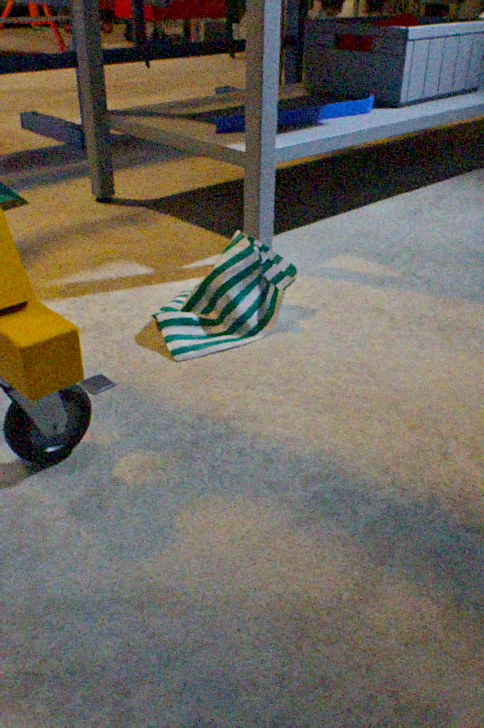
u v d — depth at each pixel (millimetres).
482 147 2126
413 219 1514
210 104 1600
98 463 764
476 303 1140
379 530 679
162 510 700
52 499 712
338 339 1024
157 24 4521
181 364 955
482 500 719
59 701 518
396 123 1456
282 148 1245
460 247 1366
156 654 554
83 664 545
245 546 658
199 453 782
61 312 1092
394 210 1568
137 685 530
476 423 840
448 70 1668
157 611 591
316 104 1618
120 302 1126
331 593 610
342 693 527
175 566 635
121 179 1763
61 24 5717
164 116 1469
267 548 656
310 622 583
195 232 1423
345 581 622
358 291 1176
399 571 633
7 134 2203
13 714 509
